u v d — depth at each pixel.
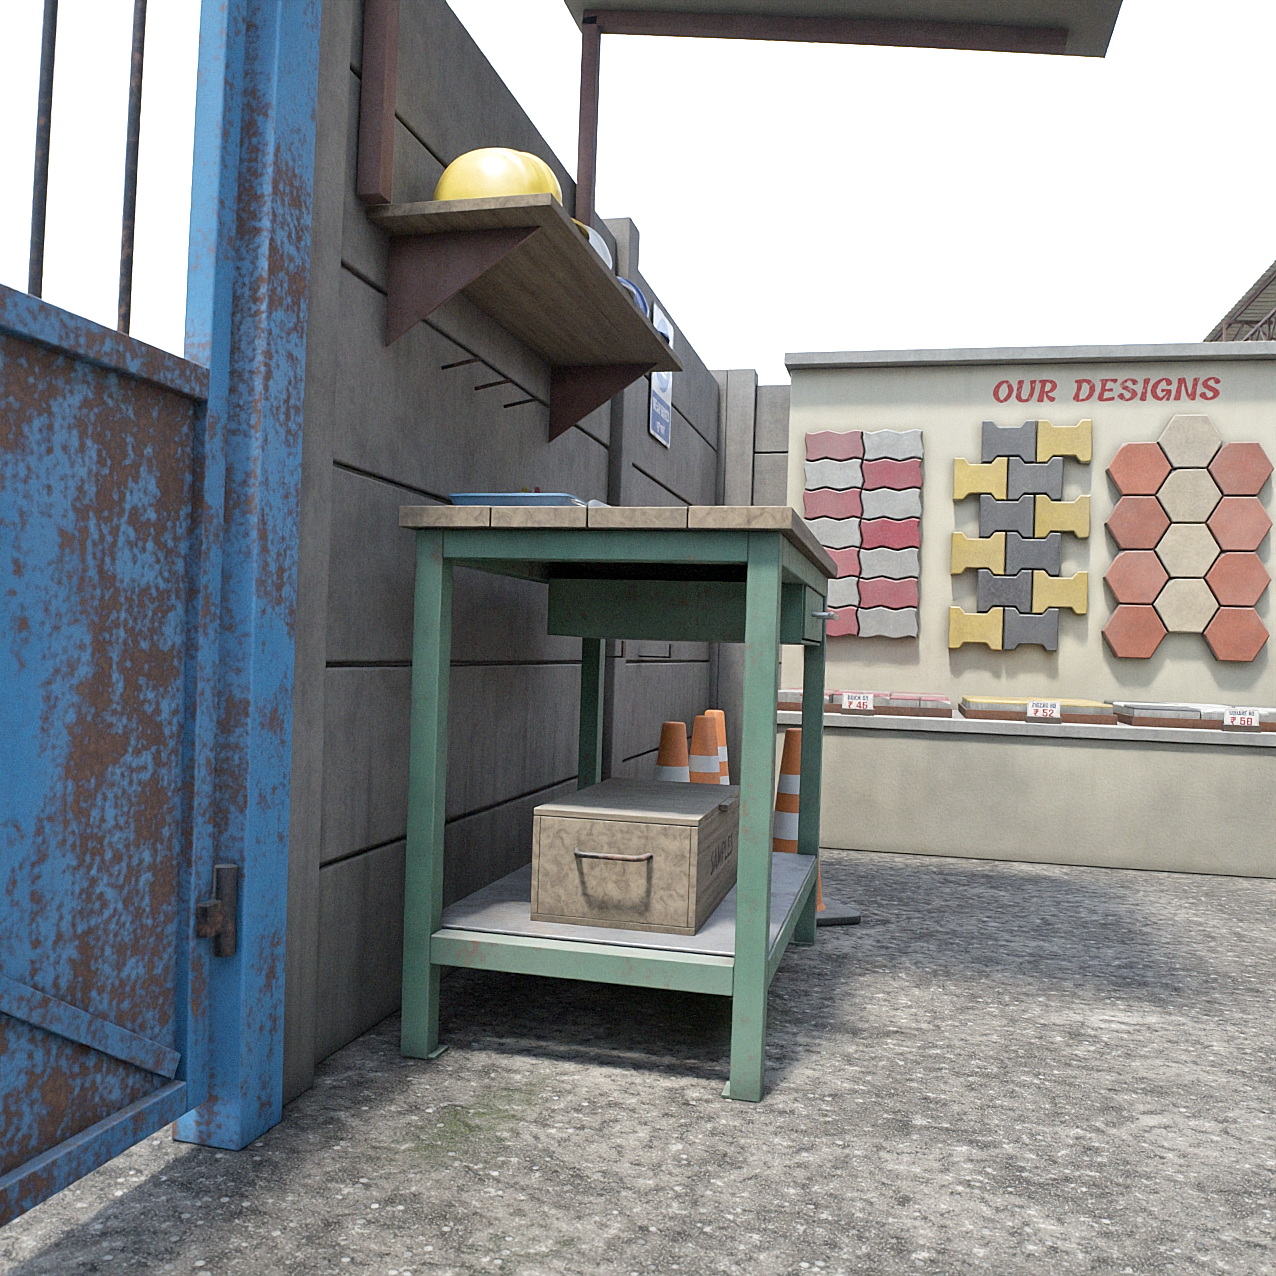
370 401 1.772
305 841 1.548
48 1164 1.097
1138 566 4.145
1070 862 3.543
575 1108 1.549
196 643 1.319
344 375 1.689
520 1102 1.563
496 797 2.367
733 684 4.808
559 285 2.028
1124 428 4.206
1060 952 2.470
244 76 1.387
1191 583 4.100
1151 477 4.137
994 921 2.752
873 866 3.437
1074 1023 1.980
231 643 1.382
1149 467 4.139
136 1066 1.247
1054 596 4.216
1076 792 3.541
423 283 1.787
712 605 2.092
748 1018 1.593
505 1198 1.286
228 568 1.384
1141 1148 1.466
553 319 2.241
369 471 1.781
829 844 3.726
